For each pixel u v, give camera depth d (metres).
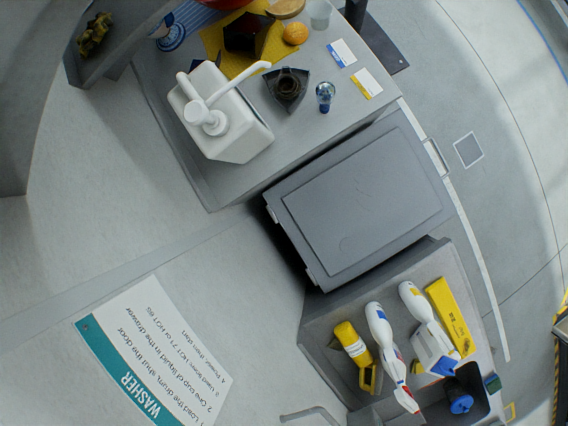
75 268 0.241
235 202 0.795
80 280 0.239
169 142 0.655
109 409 0.174
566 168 1.303
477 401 0.818
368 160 0.783
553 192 1.349
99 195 0.339
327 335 0.760
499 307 1.506
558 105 1.256
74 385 0.159
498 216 1.451
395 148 0.767
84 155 0.340
